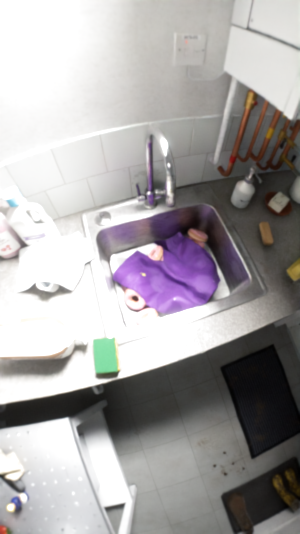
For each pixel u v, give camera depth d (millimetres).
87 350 602
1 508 491
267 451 1134
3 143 472
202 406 1293
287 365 1377
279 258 720
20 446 613
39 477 566
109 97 473
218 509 977
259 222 785
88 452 977
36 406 1278
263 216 798
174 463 1137
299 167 893
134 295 850
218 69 459
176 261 860
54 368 578
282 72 301
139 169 722
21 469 552
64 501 532
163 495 1040
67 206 764
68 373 574
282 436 1161
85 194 745
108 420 1259
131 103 506
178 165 754
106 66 396
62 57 344
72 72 384
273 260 717
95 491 578
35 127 474
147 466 1130
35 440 627
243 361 1397
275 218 795
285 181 891
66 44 320
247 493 1012
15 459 585
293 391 1296
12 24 237
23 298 667
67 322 582
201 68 450
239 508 911
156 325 630
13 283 689
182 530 918
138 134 596
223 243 811
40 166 578
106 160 647
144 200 763
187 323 631
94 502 538
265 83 356
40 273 631
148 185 711
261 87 373
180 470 1115
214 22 336
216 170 823
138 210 804
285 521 802
